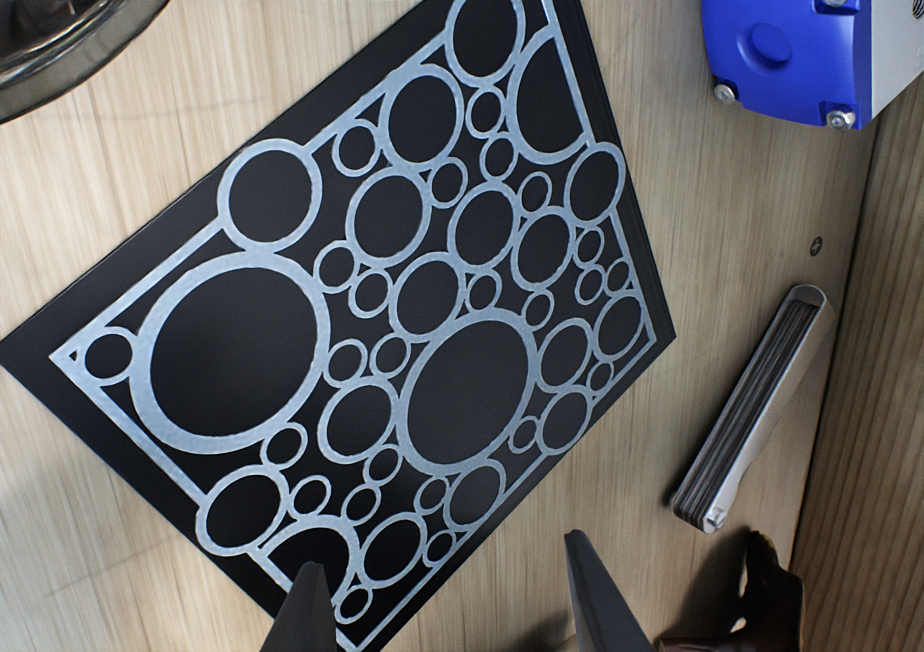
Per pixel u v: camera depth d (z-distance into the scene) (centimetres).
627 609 11.7
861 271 36.6
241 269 19.3
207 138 17.8
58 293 17.1
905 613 40.7
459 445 25.9
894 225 34.9
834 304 37.6
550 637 33.2
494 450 26.9
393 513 25.2
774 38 24.6
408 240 21.9
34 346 17.1
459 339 24.3
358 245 21.0
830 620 44.3
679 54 25.6
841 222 35.3
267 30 17.7
